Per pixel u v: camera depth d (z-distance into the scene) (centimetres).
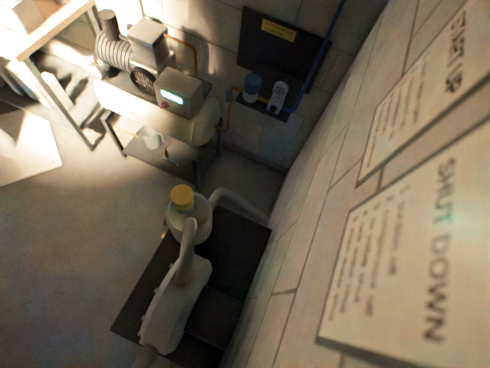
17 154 189.4
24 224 171.6
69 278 162.2
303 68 126.7
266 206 200.7
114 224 179.5
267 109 119.5
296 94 126.7
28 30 124.6
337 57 117.5
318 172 79.3
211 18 126.0
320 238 48.0
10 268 160.0
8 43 121.9
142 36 110.7
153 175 198.6
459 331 14.6
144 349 71.7
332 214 47.3
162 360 151.3
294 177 143.4
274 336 49.2
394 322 19.8
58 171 189.7
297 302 44.8
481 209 16.7
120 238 176.2
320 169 78.2
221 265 107.4
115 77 134.7
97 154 199.4
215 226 113.9
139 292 99.2
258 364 51.5
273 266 84.0
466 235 16.9
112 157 200.1
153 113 140.7
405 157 29.9
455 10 34.3
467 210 17.7
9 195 177.9
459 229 17.7
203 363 92.6
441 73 30.0
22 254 164.1
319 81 131.3
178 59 156.8
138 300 98.0
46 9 134.4
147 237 179.0
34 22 125.9
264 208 199.8
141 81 127.4
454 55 28.9
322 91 135.5
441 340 15.4
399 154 31.7
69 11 136.1
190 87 119.4
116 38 121.6
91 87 195.5
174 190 85.5
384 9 93.6
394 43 58.0
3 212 172.9
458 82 25.7
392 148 34.0
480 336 13.4
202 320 77.0
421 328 17.2
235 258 109.4
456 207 18.8
